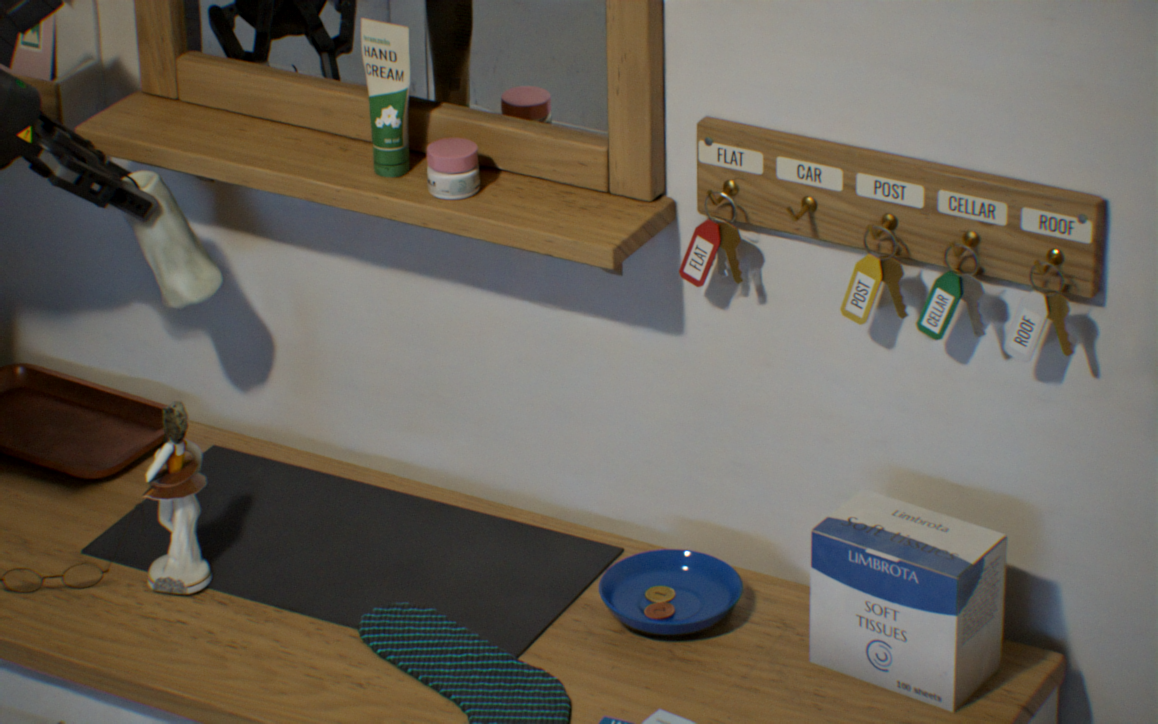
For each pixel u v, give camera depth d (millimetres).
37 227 3063
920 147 2558
